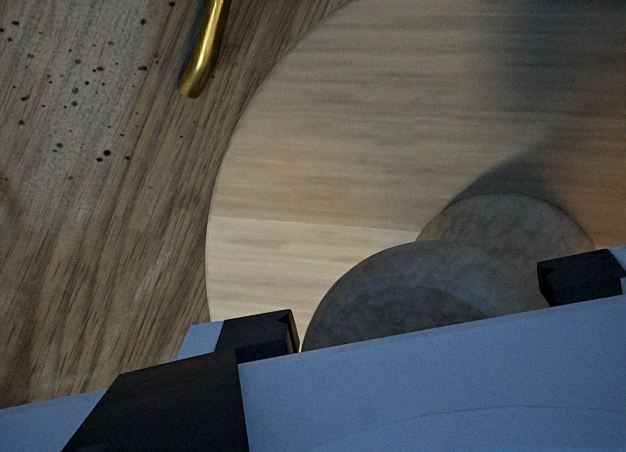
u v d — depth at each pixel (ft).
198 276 1.573
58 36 1.352
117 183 1.464
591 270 0.529
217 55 1.378
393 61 0.675
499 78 0.657
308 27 1.465
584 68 0.642
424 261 0.492
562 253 0.625
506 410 0.218
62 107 1.392
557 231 0.633
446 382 0.355
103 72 1.392
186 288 1.574
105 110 1.414
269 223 0.716
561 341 0.367
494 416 0.216
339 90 0.688
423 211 0.683
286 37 1.460
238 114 1.484
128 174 1.464
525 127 0.657
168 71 1.422
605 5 0.634
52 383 1.563
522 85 0.654
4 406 1.552
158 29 1.393
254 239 0.721
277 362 0.402
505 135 0.661
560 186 0.656
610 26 0.635
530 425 0.211
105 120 1.420
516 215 0.635
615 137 0.642
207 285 0.737
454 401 0.341
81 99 1.397
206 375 0.356
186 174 1.495
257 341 0.528
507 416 0.215
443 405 0.340
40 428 0.388
